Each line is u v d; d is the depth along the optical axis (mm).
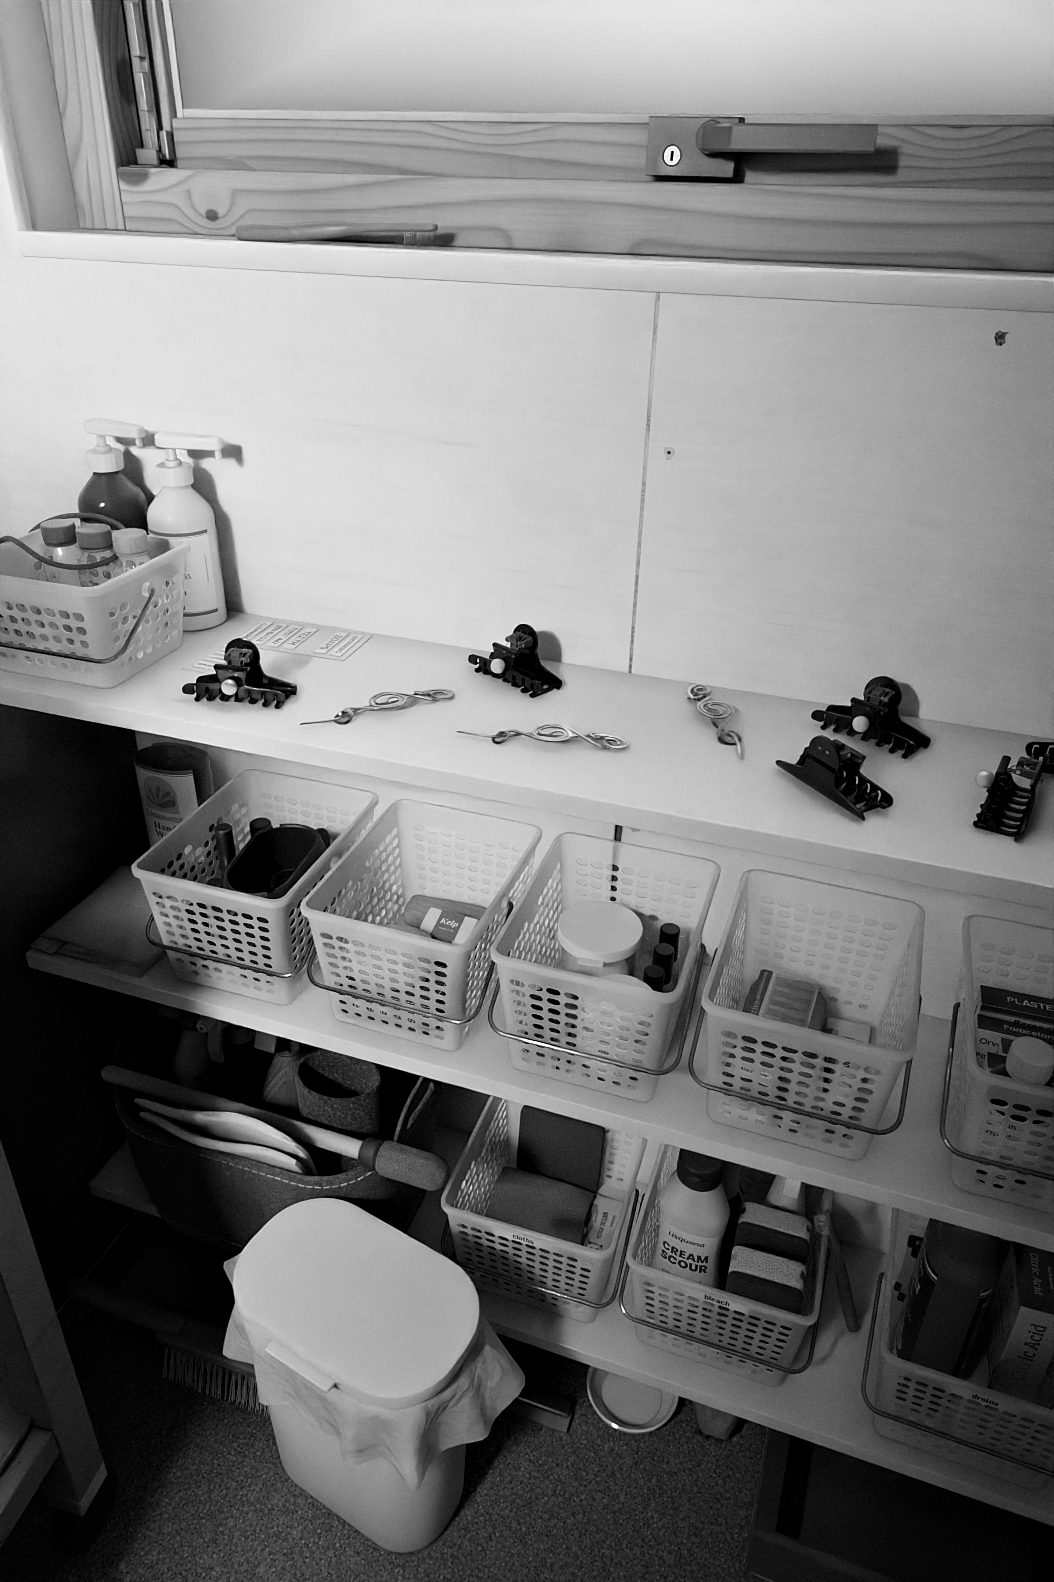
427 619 997
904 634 858
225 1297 1263
